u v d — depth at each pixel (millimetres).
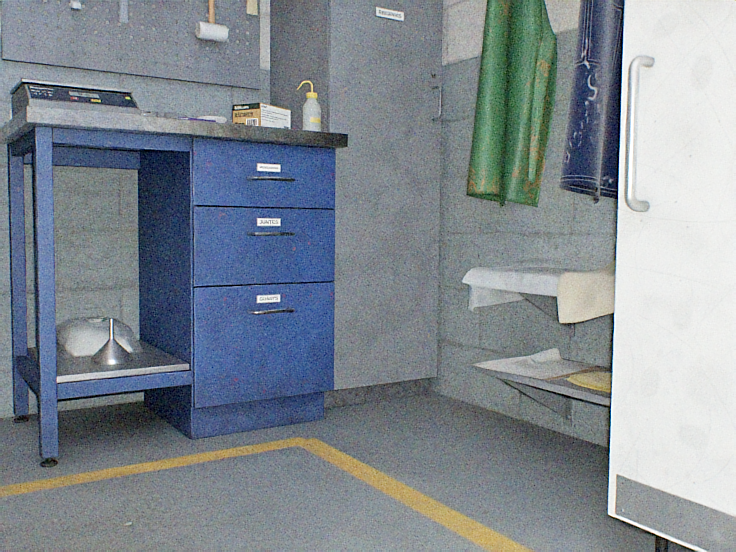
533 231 2290
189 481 1772
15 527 1496
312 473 1837
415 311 2595
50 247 1834
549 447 2072
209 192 2039
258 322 2144
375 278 2495
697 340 1167
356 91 2409
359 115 2421
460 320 2598
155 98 2524
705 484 1162
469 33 2515
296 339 2215
